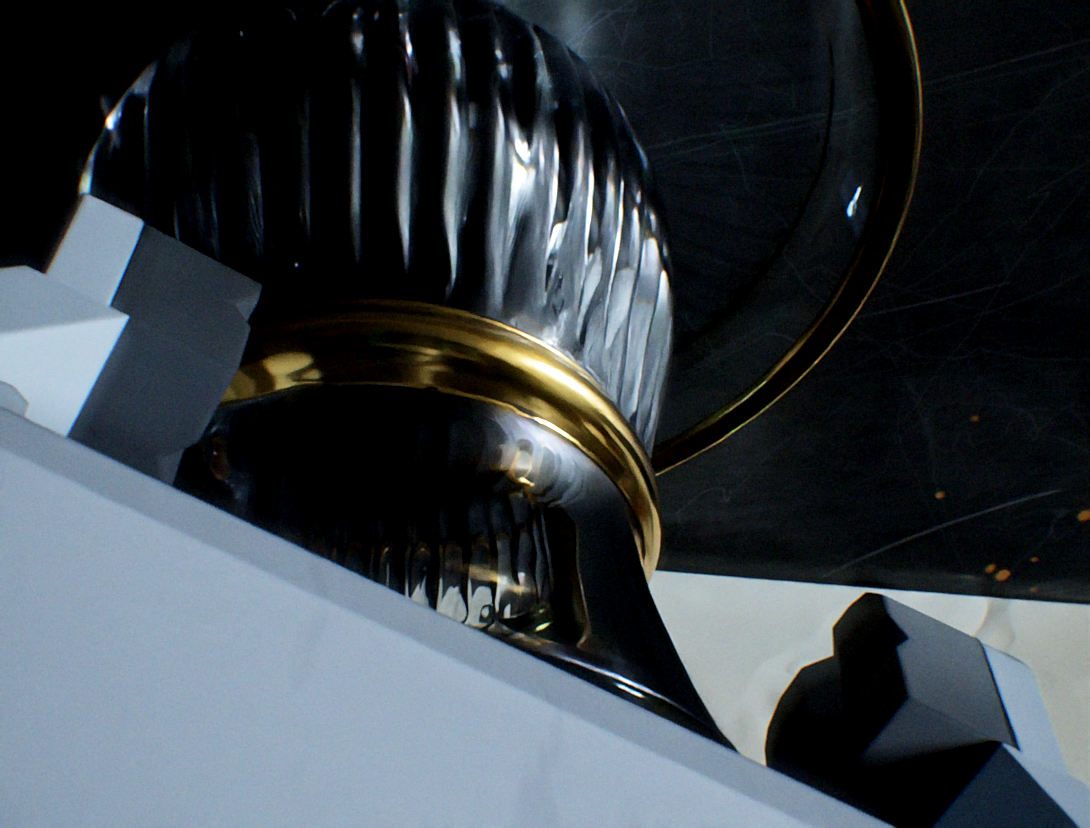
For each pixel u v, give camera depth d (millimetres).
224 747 94
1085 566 281
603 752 110
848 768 162
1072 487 269
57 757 88
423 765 101
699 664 292
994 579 283
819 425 259
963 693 160
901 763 158
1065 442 263
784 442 261
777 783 118
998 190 232
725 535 274
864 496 269
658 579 276
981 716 158
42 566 98
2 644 92
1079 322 247
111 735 91
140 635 98
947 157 228
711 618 284
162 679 96
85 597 98
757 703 299
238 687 98
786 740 171
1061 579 283
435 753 102
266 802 93
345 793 96
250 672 100
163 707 94
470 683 108
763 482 266
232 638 101
